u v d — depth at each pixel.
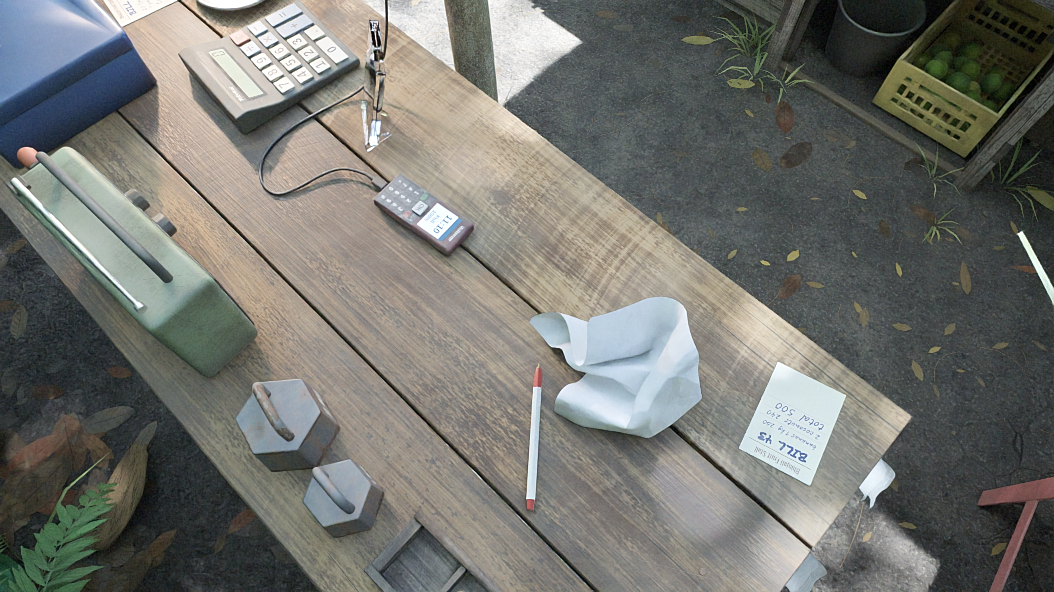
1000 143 1.570
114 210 0.646
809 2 1.722
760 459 0.665
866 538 1.371
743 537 0.635
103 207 0.647
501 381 0.703
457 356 0.716
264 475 0.666
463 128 0.843
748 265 1.639
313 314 0.739
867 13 1.893
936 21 1.750
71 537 1.176
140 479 1.404
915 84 1.710
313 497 0.611
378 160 0.824
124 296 0.607
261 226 0.787
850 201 1.712
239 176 0.817
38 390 1.529
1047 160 1.756
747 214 1.700
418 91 0.869
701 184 1.740
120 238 0.589
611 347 0.671
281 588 1.349
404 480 0.662
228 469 0.669
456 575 0.602
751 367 0.706
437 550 0.626
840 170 1.752
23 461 1.461
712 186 1.737
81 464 1.457
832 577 1.343
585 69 1.909
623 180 1.749
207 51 0.866
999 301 1.590
